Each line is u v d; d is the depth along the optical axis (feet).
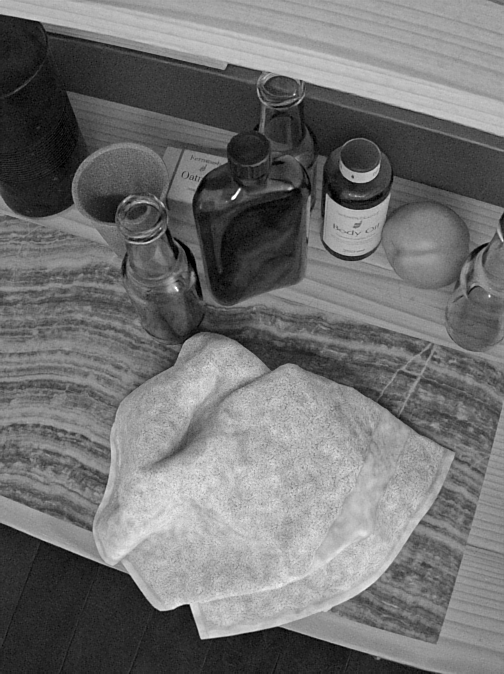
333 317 2.554
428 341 2.512
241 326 2.554
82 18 1.357
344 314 2.560
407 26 1.270
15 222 2.728
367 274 2.610
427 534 2.280
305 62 1.280
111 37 2.560
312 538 2.170
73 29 2.582
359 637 2.175
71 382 2.500
